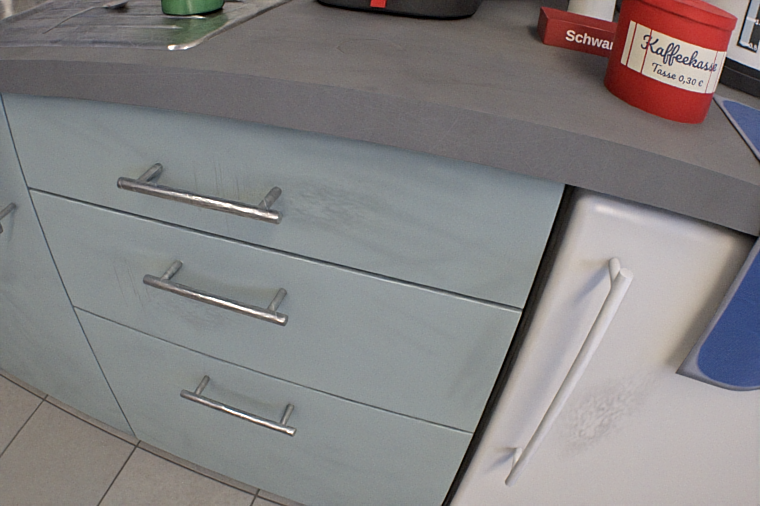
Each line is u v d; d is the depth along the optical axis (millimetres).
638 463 534
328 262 499
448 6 520
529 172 351
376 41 453
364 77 374
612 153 321
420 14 524
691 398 448
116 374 804
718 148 331
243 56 407
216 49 423
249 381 669
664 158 309
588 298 419
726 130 366
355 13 540
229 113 399
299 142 420
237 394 701
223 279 556
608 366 458
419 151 369
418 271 463
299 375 622
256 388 674
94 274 640
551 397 507
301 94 369
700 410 454
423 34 483
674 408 464
